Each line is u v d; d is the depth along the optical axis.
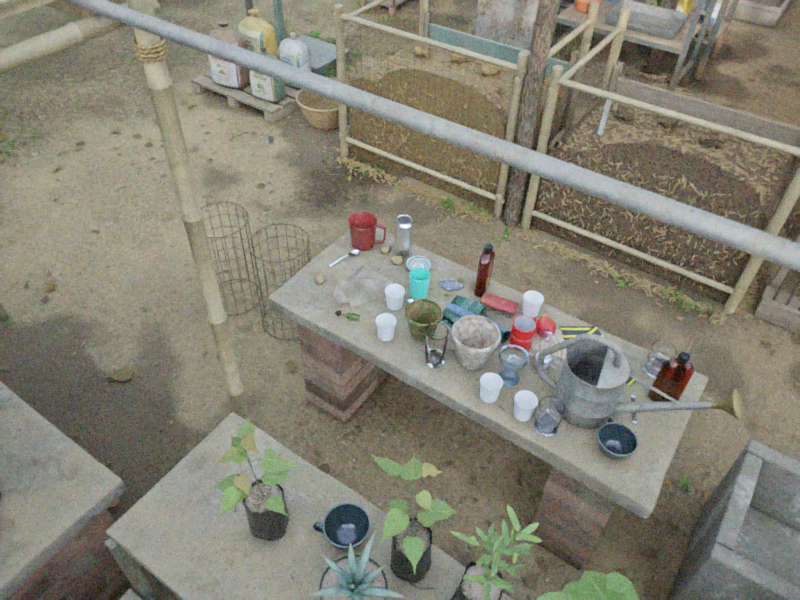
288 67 0.939
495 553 1.297
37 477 1.874
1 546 1.727
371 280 2.426
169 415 2.781
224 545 1.593
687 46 4.389
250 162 4.188
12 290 3.316
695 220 0.699
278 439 2.701
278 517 1.534
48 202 3.857
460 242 3.635
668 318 3.232
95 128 4.474
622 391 1.917
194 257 1.552
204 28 5.716
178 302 3.268
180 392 2.869
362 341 2.238
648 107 2.903
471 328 2.167
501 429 2.015
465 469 2.612
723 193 2.976
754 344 3.116
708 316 3.209
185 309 3.233
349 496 1.691
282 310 2.382
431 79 3.560
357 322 2.302
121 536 1.607
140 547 1.587
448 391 2.089
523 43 5.102
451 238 3.659
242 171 4.119
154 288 3.339
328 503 1.676
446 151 3.785
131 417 2.772
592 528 2.123
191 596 1.506
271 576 1.541
